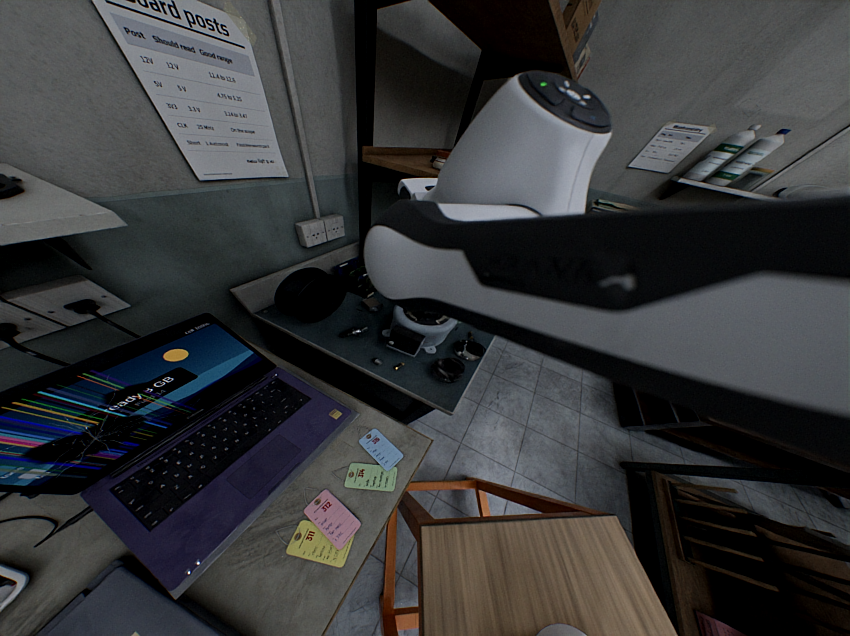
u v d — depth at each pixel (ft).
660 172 3.671
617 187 4.031
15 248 0.977
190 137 1.173
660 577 2.892
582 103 0.398
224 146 1.302
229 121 1.254
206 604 0.970
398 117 2.203
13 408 0.822
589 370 0.227
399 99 2.081
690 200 3.758
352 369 2.847
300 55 1.332
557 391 4.821
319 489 1.311
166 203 1.269
